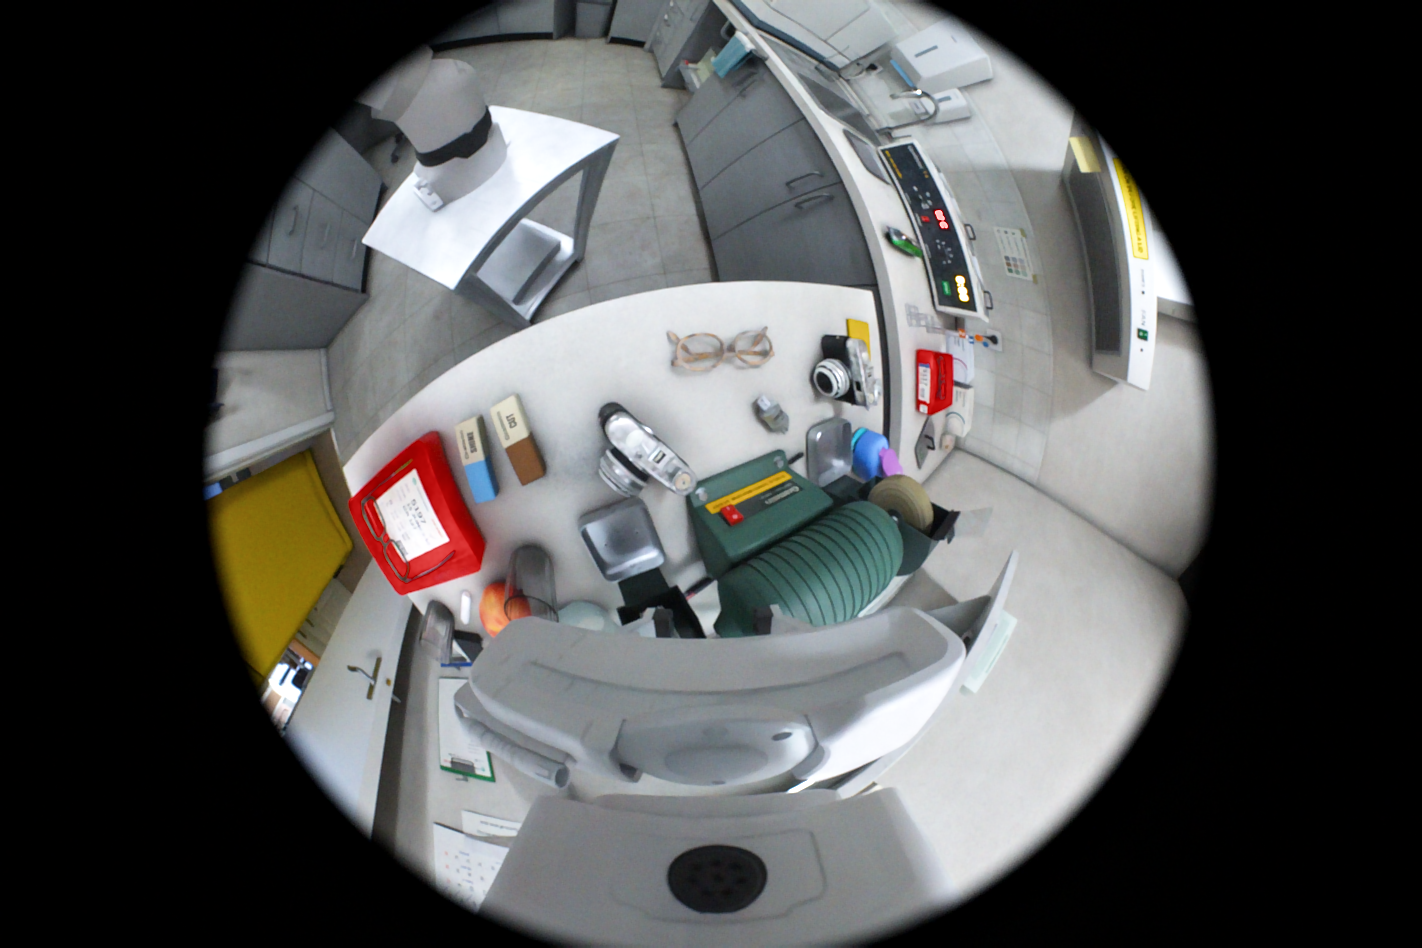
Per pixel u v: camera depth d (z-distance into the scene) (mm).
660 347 303
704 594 454
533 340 237
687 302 296
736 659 91
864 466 471
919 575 481
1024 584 249
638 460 256
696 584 438
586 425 295
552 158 153
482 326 763
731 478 380
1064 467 281
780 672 79
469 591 266
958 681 120
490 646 69
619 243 902
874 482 422
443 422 206
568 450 294
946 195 212
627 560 365
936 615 342
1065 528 221
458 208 113
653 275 1028
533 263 609
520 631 89
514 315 590
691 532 400
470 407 222
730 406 364
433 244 123
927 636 69
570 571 337
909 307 479
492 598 237
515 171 133
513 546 290
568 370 267
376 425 512
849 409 466
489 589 248
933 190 232
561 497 305
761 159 469
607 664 83
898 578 460
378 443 141
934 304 547
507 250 530
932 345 578
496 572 285
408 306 450
